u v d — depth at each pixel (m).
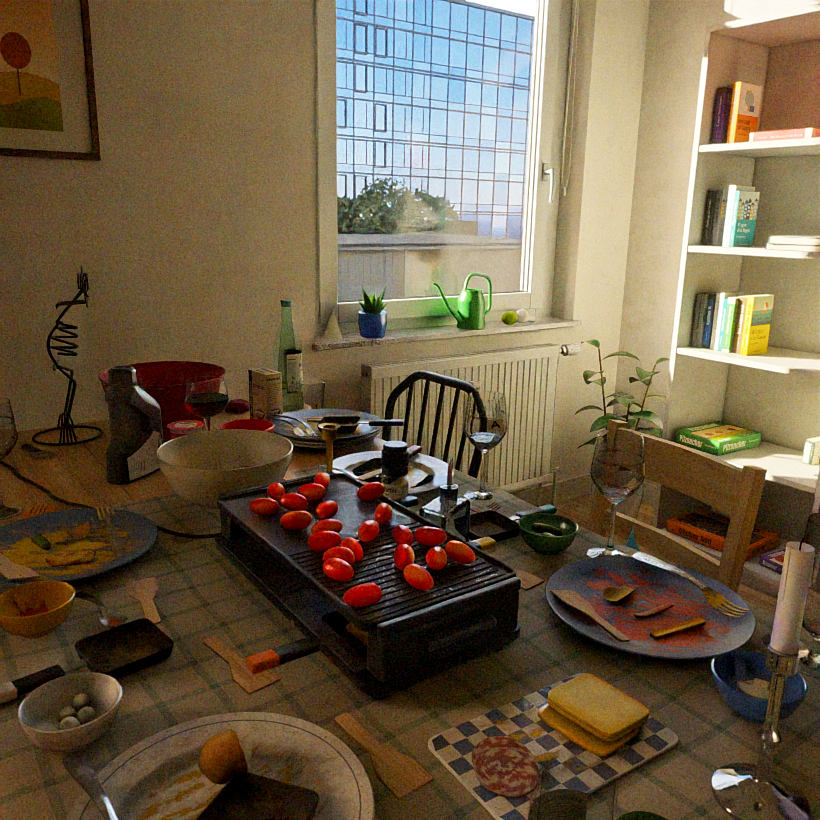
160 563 1.131
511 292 3.177
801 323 2.735
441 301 2.946
